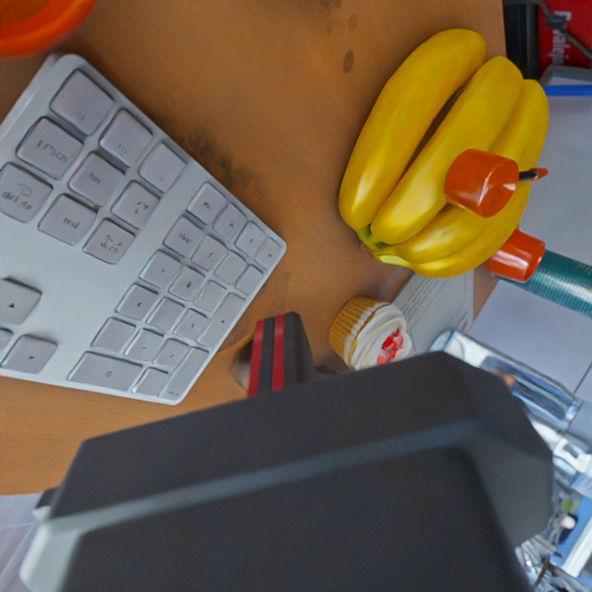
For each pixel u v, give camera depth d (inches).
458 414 3.28
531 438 3.40
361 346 13.66
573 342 33.73
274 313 11.82
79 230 6.55
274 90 8.50
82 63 5.62
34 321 6.81
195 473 3.48
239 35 7.45
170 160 7.06
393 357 14.60
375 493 3.03
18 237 6.07
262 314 11.45
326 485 3.18
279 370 5.08
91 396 8.59
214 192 7.98
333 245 12.43
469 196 9.16
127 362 8.52
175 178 7.28
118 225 7.15
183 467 3.56
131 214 7.03
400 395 3.59
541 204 38.20
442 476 3.00
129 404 9.42
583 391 32.57
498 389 3.87
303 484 3.24
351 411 3.59
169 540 3.15
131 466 3.72
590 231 35.62
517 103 10.54
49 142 5.72
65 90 5.57
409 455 3.21
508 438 3.28
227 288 9.56
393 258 12.72
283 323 6.15
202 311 9.35
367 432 3.36
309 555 2.79
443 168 9.88
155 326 8.52
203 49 7.10
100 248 6.93
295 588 2.65
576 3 35.37
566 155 38.53
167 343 8.97
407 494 2.96
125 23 6.11
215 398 11.60
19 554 57.95
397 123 9.84
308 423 3.60
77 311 7.26
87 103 5.82
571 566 113.44
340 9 8.79
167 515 3.33
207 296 9.13
